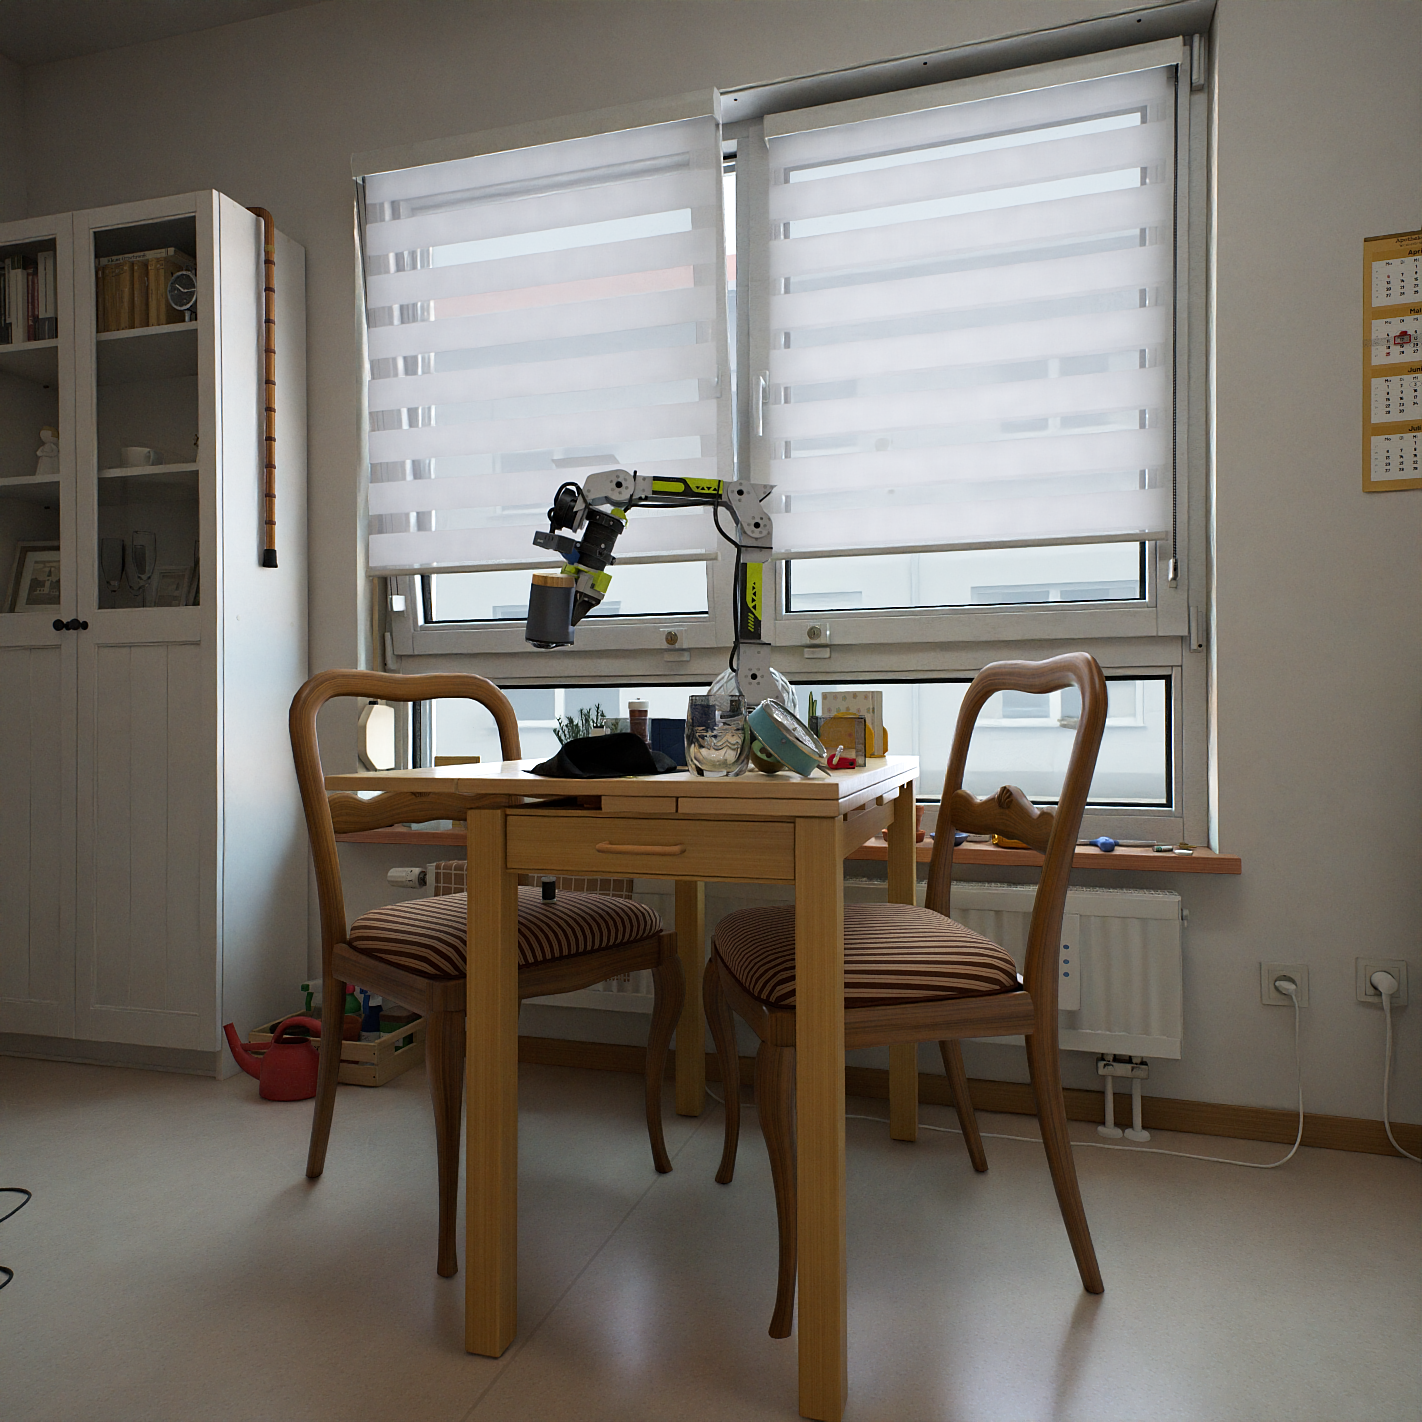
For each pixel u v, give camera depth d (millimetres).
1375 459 1978
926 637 2319
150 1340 1393
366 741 2610
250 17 2727
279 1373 1318
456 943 1576
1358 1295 1491
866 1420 1221
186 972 2394
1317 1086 2004
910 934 1533
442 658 2698
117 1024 2438
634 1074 2389
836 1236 1210
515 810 1347
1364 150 1993
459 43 2556
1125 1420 1224
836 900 1214
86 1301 1489
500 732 2171
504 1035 1348
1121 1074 2031
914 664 2346
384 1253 1603
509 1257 1361
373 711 2637
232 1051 2295
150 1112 2192
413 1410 1244
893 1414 1231
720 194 2328
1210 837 2142
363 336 2670
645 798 1271
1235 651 2048
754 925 1645
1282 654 2024
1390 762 1971
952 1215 1713
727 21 2359
